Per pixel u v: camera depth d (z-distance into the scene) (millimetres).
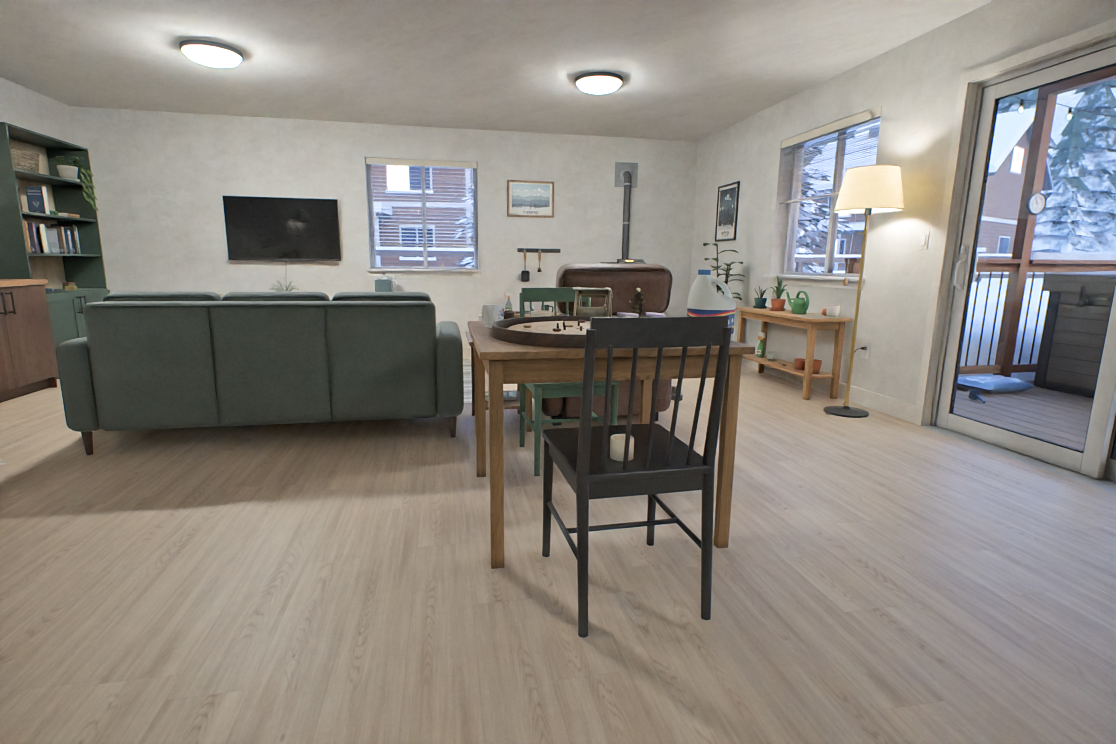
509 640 1531
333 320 2991
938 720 1283
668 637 1551
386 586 1779
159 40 3802
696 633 1569
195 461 2861
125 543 2037
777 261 5264
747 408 4017
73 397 2827
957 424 3450
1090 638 1576
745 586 1800
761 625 1607
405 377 3121
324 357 3024
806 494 2525
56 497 2422
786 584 1814
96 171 5621
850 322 4248
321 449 3057
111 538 2072
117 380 2853
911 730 1255
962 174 3350
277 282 6109
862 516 2311
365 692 1344
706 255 6532
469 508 2344
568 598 1725
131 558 1936
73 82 4751
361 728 1242
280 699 1322
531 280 6617
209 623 1594
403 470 2762
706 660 1463
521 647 1504
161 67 4337
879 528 2208
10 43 3911
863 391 4114
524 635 1552
